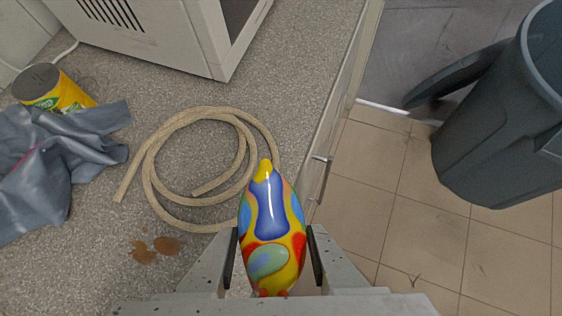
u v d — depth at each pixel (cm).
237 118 51.9
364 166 144.0
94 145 45.6
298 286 123.1
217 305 6.6
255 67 56.6
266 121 51.3
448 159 127.3
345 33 58.9
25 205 43.5
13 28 56.1
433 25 180.0
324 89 53.4
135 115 53.5
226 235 12.6
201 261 10.8
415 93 121.1
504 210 131.2
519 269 121.0
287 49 58.0
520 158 94.8
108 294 40.9
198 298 8.7
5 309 40.9
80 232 44.9
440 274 121.9
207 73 52.8
